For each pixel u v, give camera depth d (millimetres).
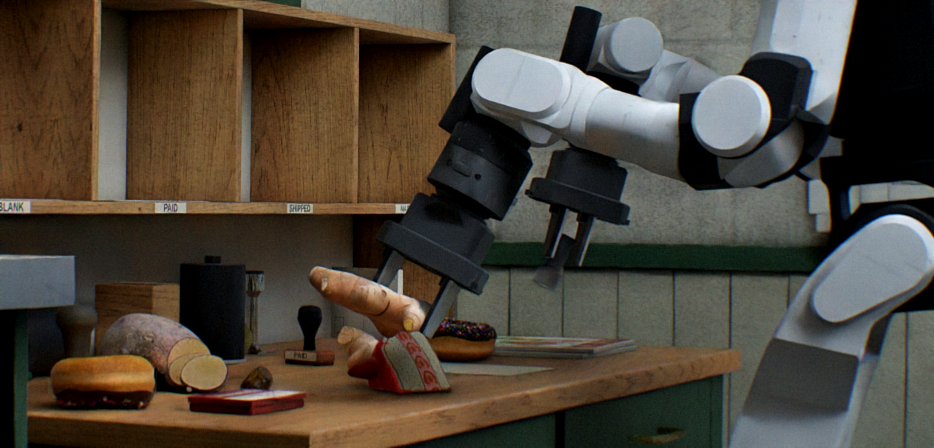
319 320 2756
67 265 1653
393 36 3206
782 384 2310
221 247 3032
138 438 2040
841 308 2259
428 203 2241
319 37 3065
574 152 2576
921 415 3325
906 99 2236
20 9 2514
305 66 3073
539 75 2204
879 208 2273
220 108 2760
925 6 2214
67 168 2475
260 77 3105
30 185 2497
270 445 1977
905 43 2227
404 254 2244
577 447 2592
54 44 2490
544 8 3654
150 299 2641
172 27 2797
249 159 3104
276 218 3172
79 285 2722
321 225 3295
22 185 2502
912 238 2235
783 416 2314
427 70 3343
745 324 3461
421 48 3350
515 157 2227
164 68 2800
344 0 3389
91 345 2548
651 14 3568
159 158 2797
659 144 2140
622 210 2587
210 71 2769
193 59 2781
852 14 2111
